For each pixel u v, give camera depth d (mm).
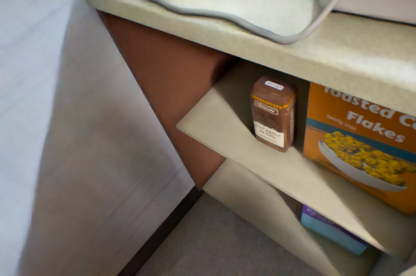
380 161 500
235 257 1073
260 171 686
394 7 243
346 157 563
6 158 555
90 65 600
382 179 531
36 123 568
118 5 439
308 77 284
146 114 789
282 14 310
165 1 375
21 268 702
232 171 1154
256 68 892
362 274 848
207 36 346
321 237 932
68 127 626
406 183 493
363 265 860
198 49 768
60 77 563
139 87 727
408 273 496
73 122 630
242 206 1059
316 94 499
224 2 353
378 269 748
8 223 621
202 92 868
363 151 514
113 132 729
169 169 991
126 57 611
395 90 231
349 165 575
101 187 784
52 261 769
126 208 908
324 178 637
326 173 642
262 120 643
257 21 313
